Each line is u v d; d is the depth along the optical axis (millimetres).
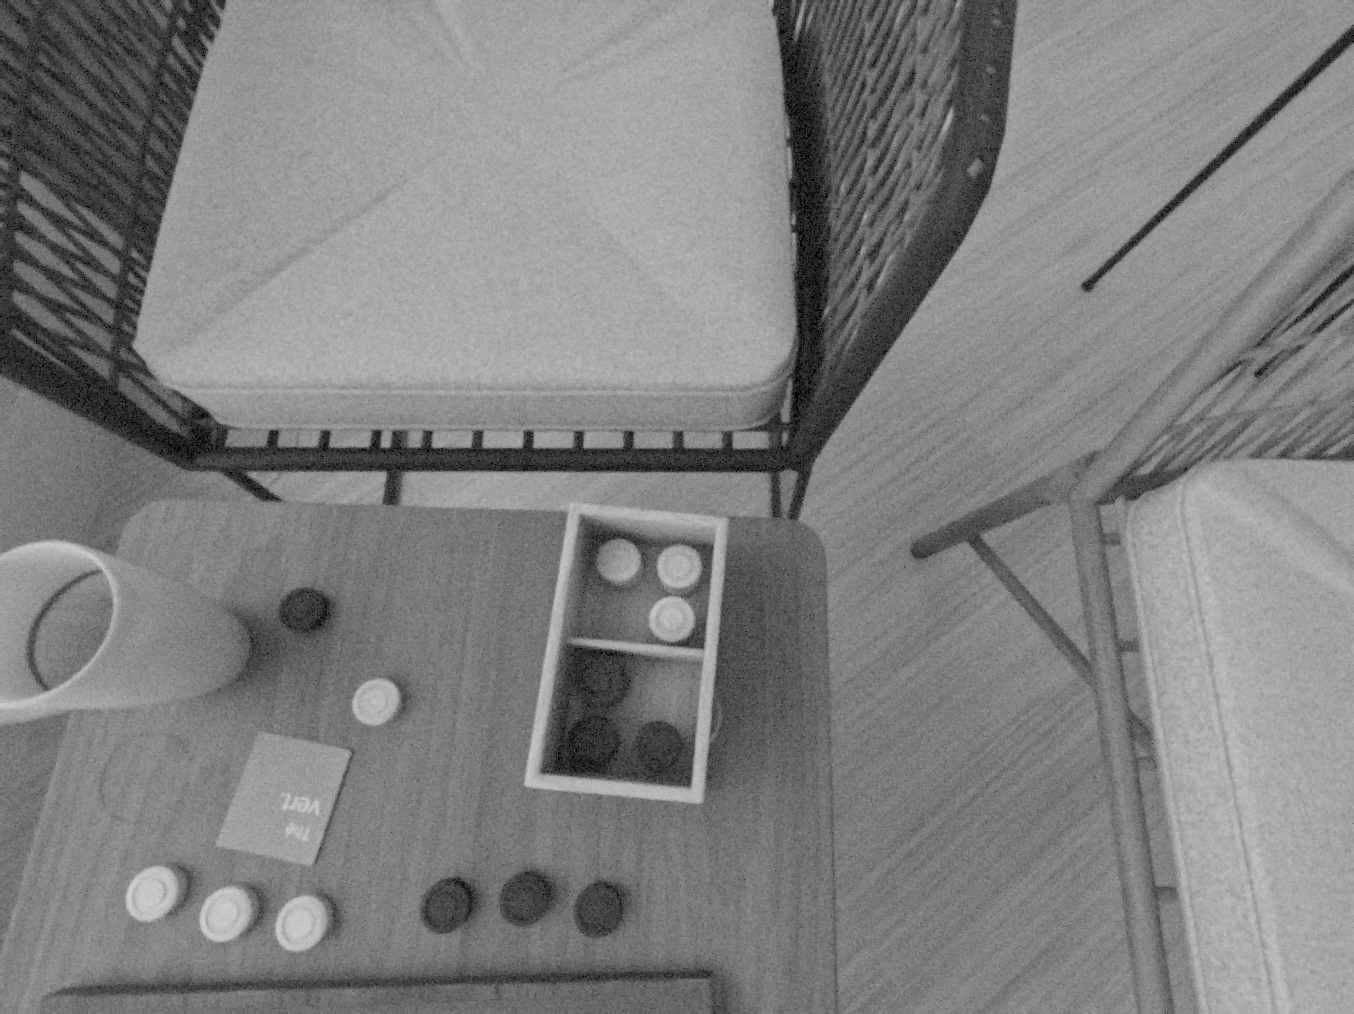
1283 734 368
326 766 368
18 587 302
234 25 490
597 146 471
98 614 343
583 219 455
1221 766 378
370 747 373
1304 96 1110
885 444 903
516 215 453
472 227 448
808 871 363
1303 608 388
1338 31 1155
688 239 442
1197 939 395
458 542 407
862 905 743
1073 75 1105
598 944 349
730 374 422
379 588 398
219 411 452
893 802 775
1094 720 809
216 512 407
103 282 839
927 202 309
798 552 413
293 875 353
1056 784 787
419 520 410
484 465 480
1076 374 945
